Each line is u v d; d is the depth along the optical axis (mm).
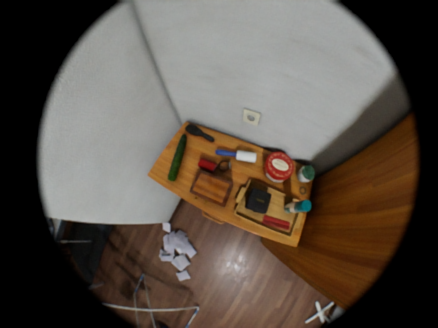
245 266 1016
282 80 322
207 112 633
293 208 426
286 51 239
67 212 225
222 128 706
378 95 171
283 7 140
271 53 263
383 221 153
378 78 141
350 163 386
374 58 115
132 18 204
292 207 435
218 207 535
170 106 681
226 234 1189
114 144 420
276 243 770
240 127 629
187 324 612
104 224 956
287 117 439
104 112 323
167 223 1157
